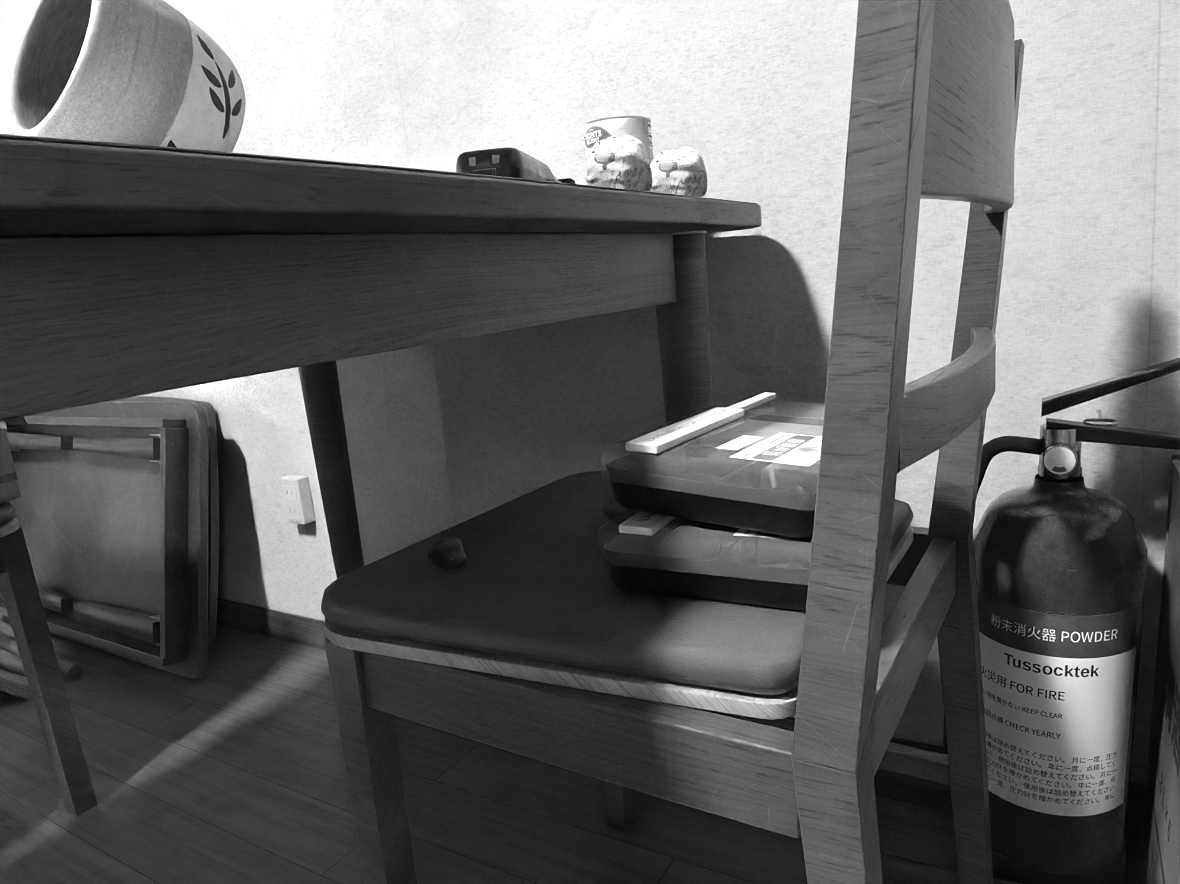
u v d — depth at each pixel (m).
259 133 1.324
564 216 0.528
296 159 0.347
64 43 0.389
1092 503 0.713
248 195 0.325
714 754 0.430
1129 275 0.761
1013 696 0.744
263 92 1.299
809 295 0.925
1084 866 0.749
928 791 0.978
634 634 0.477
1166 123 0.719
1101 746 0.722
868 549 0.354
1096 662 0.703
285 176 0.340
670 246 0.830
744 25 0.892
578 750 0.484
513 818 1.003
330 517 1.234
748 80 0.904
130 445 1.477
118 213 0.283
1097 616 0.694
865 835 0.393
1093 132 0.750
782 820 0.416
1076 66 0.745
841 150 0.871
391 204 0.393
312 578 1.520
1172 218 0.733
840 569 0.364
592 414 1.113
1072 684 0.711
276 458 1.493
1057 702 0.720
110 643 1.513
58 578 1.708
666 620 0.492
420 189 0.410
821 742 0.389
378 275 0.484
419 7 1.107
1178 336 0.752
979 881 0.735
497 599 0.550
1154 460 0.785
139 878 0.945
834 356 0.343
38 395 0.323
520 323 0.610
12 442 1.730
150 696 1.412
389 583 0.599
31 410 0.321
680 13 0.925
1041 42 0.754
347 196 0.369
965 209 0.822
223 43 1.321
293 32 1.236
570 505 0.763
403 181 0.400
